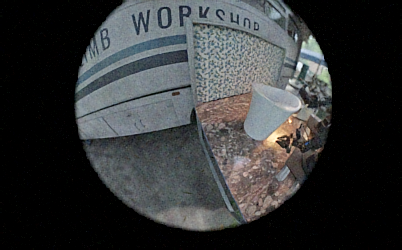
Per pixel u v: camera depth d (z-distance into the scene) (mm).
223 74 734
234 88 893
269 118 325
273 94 456
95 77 350
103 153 747
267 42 636
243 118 635
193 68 567
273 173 248
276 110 293
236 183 262
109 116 607
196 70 638
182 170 902
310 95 878
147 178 710
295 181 142
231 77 776
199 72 652
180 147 1217
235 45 596
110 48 320
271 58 788
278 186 175
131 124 797
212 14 458
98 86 408
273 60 832
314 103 335
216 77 725
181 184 728
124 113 684
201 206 482
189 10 395
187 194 616
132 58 472
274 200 122
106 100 524
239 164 346
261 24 573
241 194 209
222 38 531
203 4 381
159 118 897
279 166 266
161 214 317
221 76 745
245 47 622
